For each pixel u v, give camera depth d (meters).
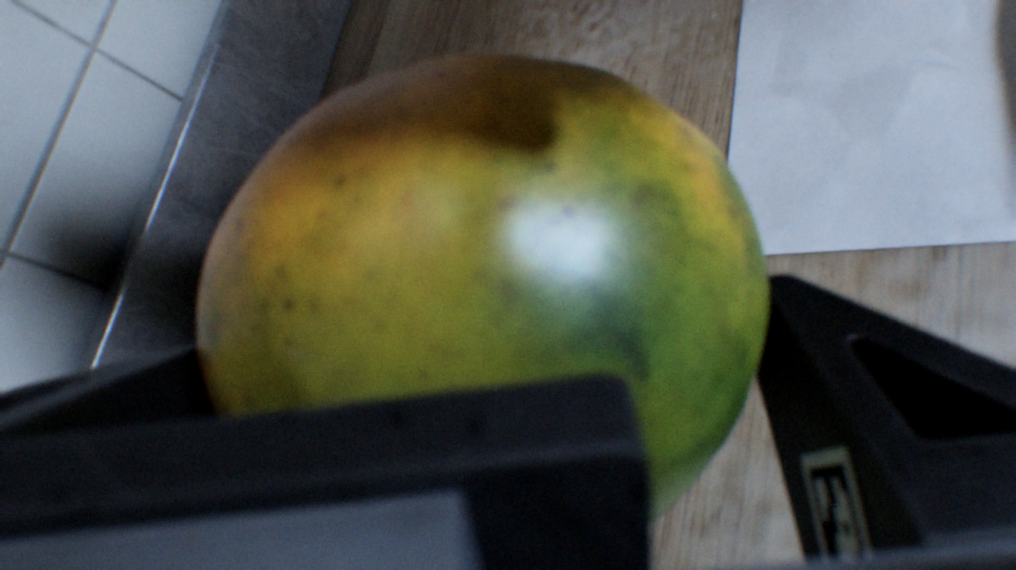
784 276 0.100
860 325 0.088
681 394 0.076
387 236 0.071
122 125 0.506
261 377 0.078
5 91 0.448
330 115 0.081
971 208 0.293
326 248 0.072
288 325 0.074
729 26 0.395
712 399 0.080
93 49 0.489
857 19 0.351
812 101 0.350
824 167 0.335
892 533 0.069
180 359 0.097
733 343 0.080
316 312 0.072
